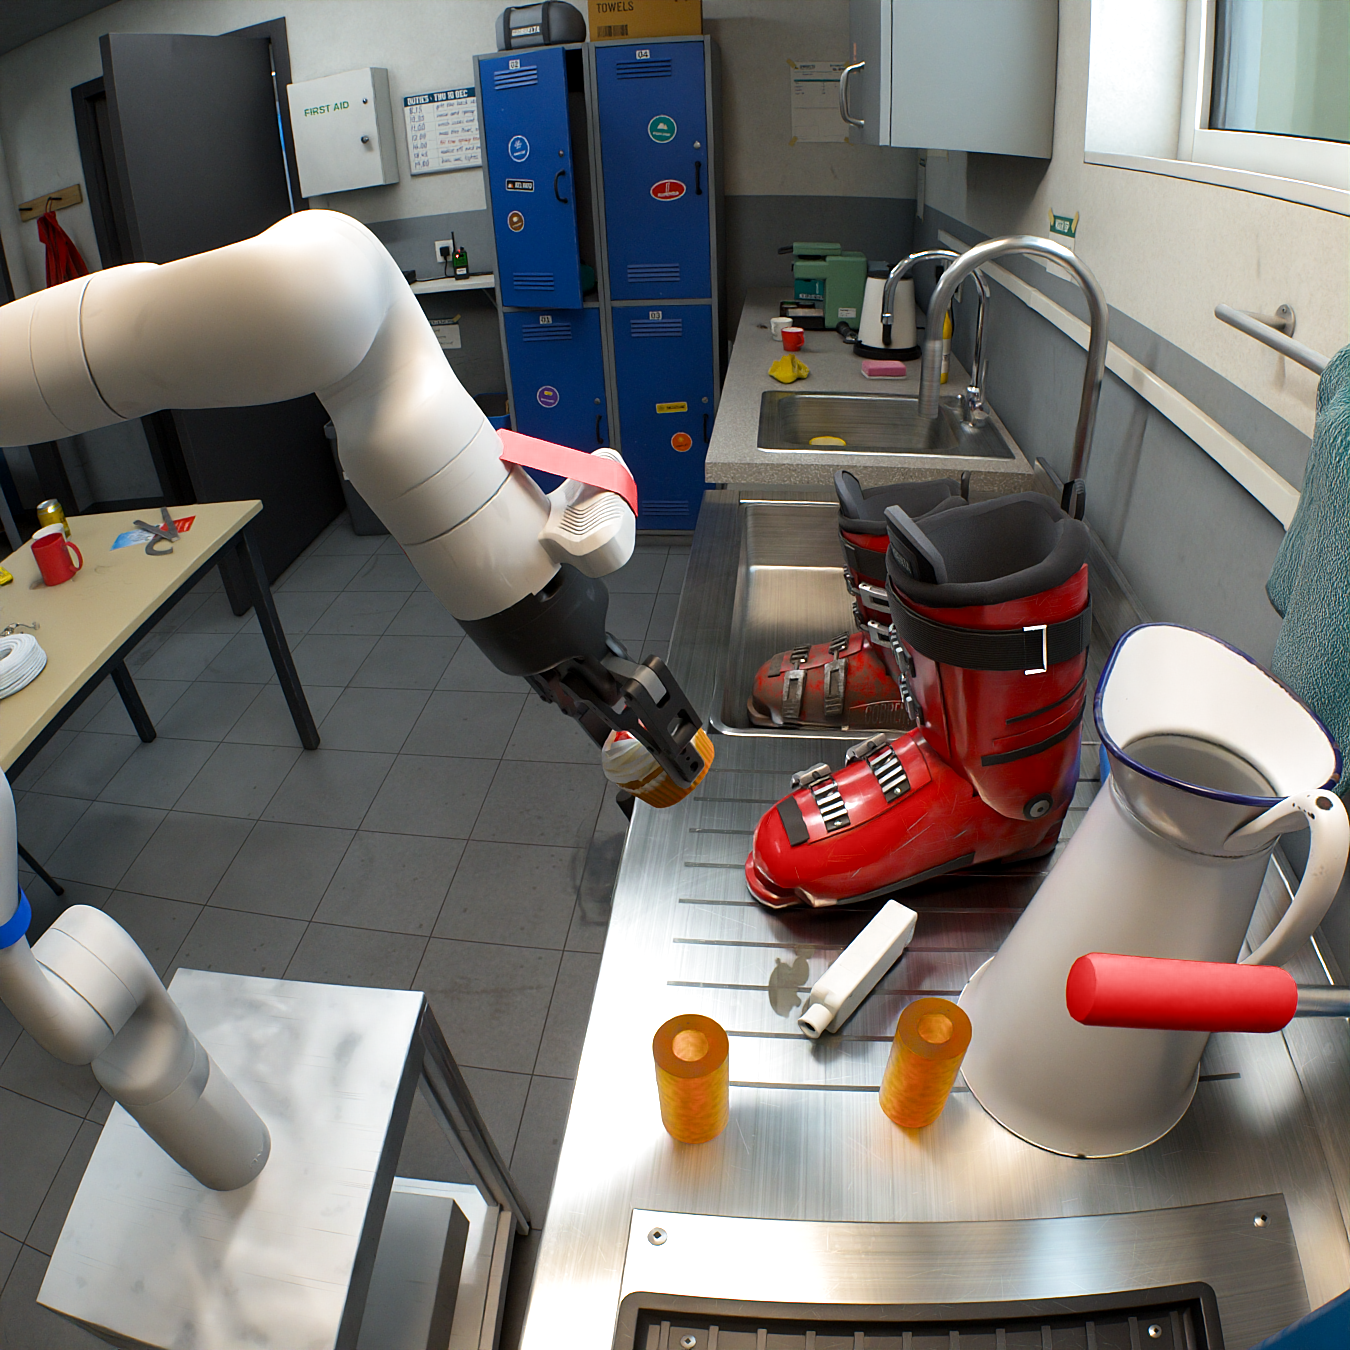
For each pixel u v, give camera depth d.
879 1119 0.576
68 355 0.289
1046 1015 0.520
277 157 2.821
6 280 3.023
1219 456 0.783
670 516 3.177
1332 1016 0.278
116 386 0.304
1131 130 1.091
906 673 0.718
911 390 1.881
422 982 1.680
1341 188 0.702
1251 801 0.371
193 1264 0.604
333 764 2.263
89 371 0.296
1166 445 0.944
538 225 2.521
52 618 1.510
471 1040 1.568
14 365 0.284
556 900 1.862
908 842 0.695
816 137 2.719
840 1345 0.434
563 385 2.916
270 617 2.059
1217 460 0.788
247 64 2.485
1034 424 1.514
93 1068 0.567
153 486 3.814
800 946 0.712
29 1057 1.455
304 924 1.803
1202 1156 0.517
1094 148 1.119
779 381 1.932
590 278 2.819
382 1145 0.724
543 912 1.835
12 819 0.442
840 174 2.792
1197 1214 0.477
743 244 2.984
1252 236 0.688
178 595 1.682
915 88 1.245
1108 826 0.467
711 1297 0.451
